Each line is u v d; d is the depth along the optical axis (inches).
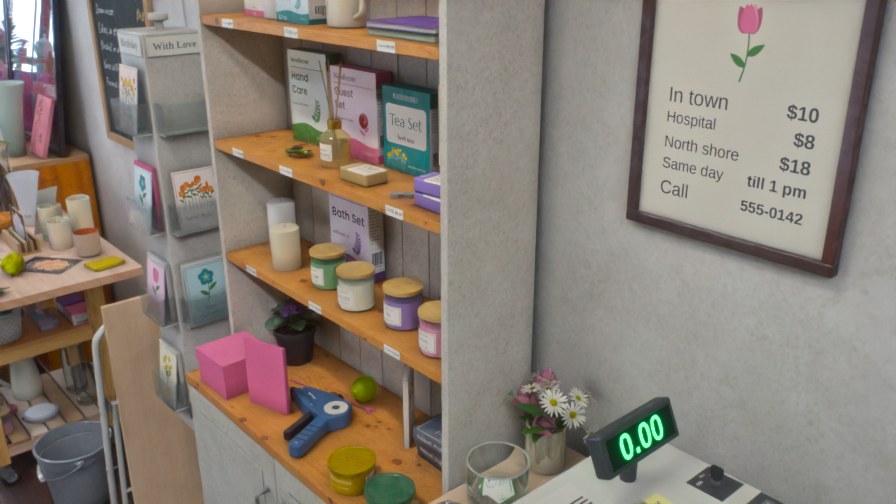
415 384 73.85
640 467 48.76
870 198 40.40
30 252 106.36
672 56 46.51
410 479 61.23
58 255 106.08
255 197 79.94
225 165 76.88
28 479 115.83
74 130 136.42
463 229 53.02
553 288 58.86
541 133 56.14
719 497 46.01
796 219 43.19
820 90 40.62
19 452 114.05
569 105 53.65
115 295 141.11
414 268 69.64
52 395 124.90
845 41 39.17
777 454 47.95
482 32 49.54
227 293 81.24
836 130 40.50
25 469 118.04
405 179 62.61
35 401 123.27
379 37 53.88
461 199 52.16
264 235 81.79
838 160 40.77
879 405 42.56
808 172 42.09
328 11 59.45
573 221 55.83
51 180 129.10
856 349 42.79
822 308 43.67
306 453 68.09
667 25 46.28
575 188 54.98
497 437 61.47
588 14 50.73
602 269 54.87
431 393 72.23
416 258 69.07
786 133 42.49
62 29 128.63
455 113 49.84
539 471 57.38
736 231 46.08
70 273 100.33
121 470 102.25
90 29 118.99
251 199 79.71
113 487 103.77
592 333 56.99
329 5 59.16
